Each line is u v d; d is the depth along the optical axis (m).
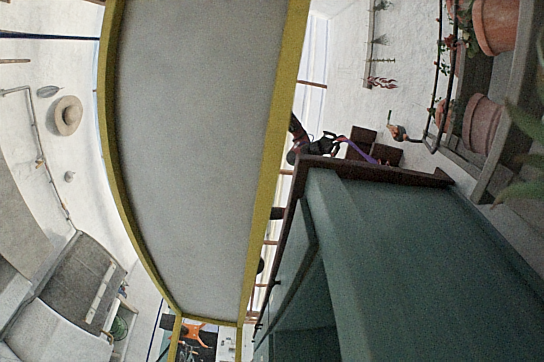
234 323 0.693
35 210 0.616
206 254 0.410
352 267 0.187
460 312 0.101
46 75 0.547
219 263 0.427
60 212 0.919
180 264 0.440
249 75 0.233
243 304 0.505
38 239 0.430
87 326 0.516
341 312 0.166
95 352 0.446
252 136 0.277
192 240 0.386
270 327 0.566
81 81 0.981
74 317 0.465
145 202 0.338
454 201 0.377
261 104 0.254
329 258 0.241
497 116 0.113
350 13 1.185
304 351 0.446
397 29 0.658
